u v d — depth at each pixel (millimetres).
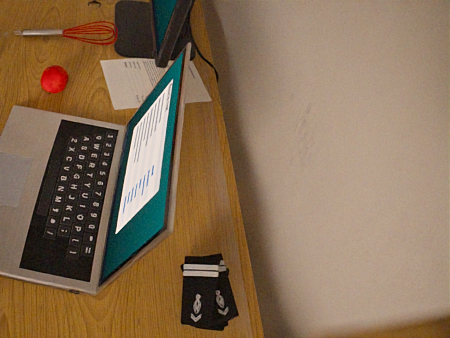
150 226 513
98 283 611
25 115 760
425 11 441
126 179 669
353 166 577
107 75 899
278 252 777
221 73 1160
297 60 748
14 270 591
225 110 1110
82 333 585
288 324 718
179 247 716
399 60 490
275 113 825
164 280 673
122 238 585
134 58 954
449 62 409
